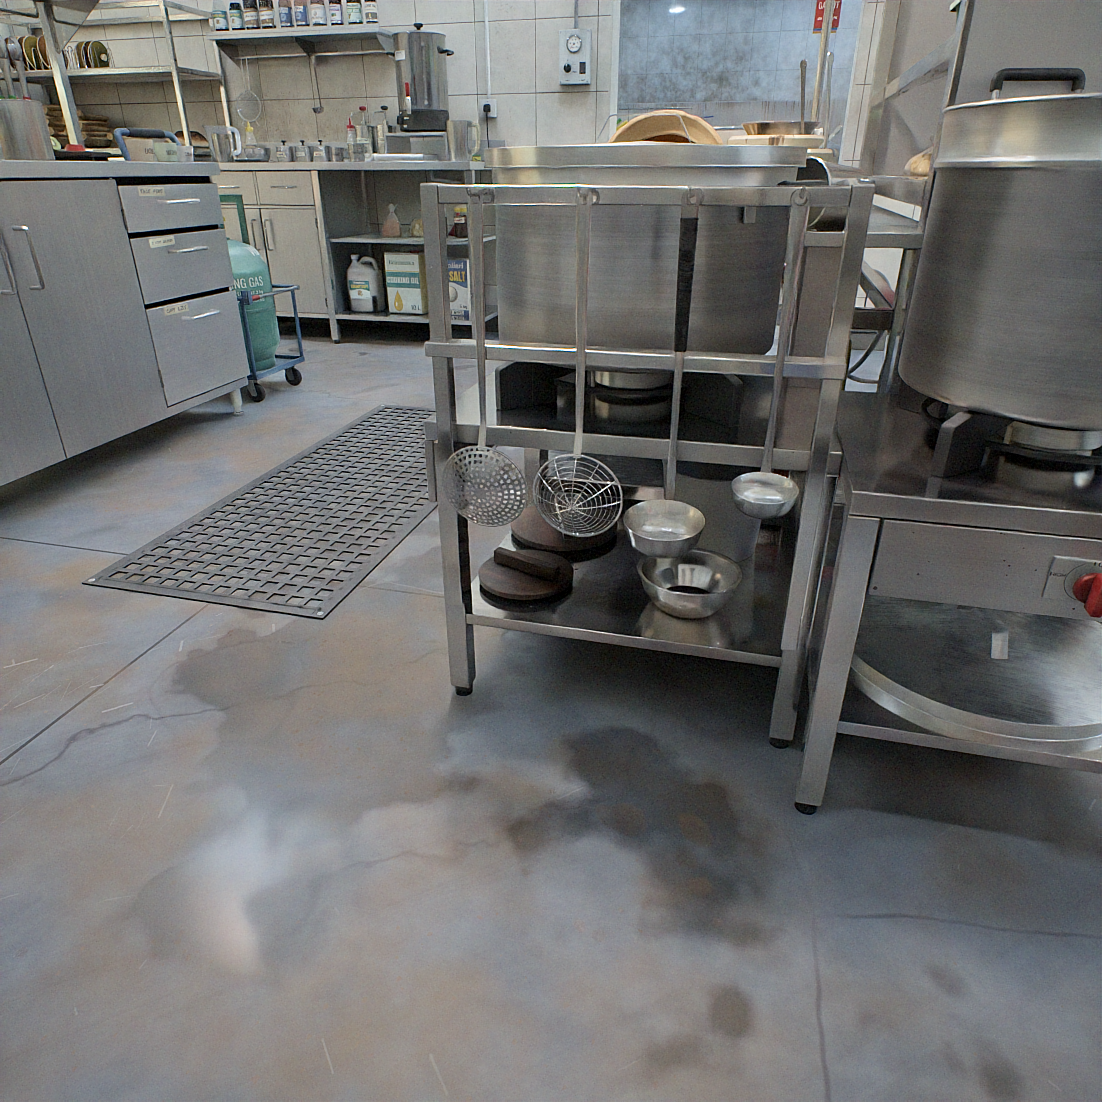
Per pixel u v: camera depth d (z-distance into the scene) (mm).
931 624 1183
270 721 1291
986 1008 847
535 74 3762
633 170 955
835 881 998
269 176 3787
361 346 4021
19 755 1217
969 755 1212
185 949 914
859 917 950
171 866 1022
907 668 1090
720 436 1065
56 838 1066
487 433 1119
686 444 1049
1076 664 1093
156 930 936
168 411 2495
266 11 3779
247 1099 766
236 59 4055
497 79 3812
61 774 1179
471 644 1319
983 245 846
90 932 934
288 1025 832
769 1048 809
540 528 1526
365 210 4211
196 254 2512
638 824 1086
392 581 1728
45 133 1983
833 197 859
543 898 976
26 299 1949
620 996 860
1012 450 911
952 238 886
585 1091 772
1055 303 803
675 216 979
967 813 1103
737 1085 777
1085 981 875
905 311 1241
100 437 2221
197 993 865
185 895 982
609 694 1355
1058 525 842
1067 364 816
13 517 2051
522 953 908
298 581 1719
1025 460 976
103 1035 823
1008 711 1003
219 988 870
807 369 924
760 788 1148
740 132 2242
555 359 998
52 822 1092
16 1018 840
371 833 1072
